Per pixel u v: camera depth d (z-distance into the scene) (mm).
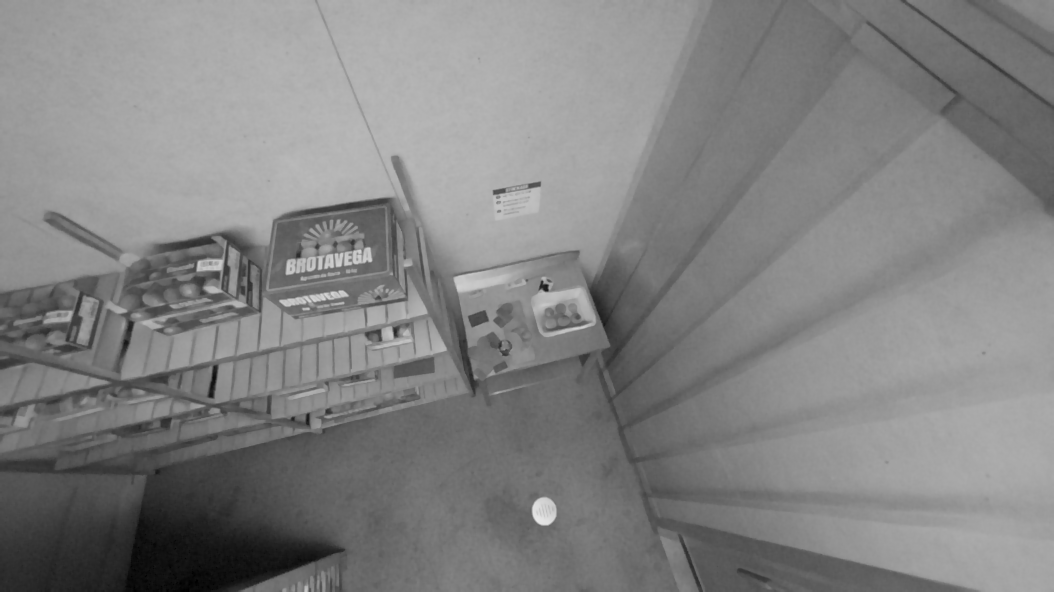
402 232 1444
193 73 909
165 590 2109
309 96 1021
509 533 2242
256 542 2216
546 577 2143
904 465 772
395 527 2254
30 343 1161
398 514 2286
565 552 2199
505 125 1258
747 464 1288
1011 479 611
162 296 1135
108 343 1263
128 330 1743
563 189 1616
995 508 640
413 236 1476
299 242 1227
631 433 2404
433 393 2433
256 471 2393
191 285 1126
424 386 2454
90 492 2028
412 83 1059
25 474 1797
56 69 838
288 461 2421
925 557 770
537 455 2444
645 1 1017
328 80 998
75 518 1934
